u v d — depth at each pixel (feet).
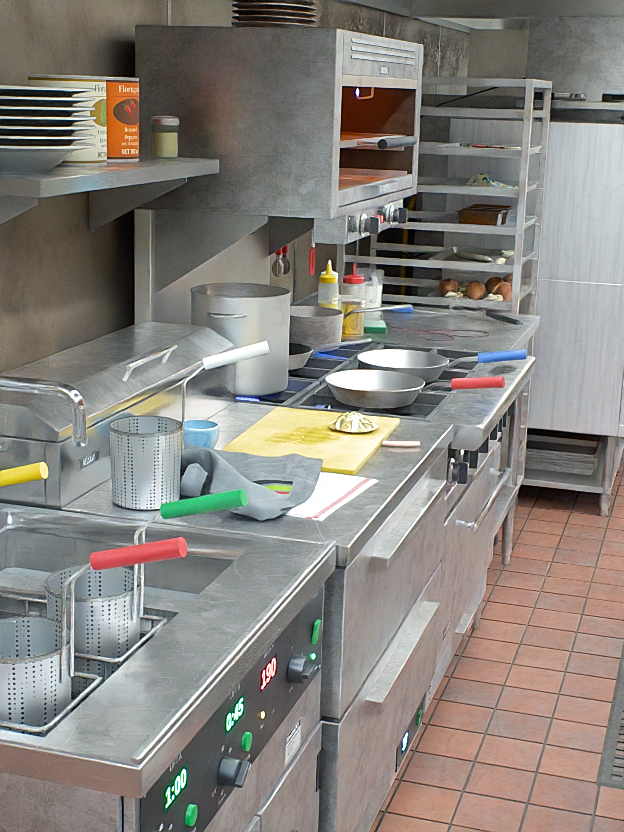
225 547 7.450
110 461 8.459
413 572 9.313
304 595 6.803
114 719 5.260
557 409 17.500
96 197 10.208
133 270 11.175
